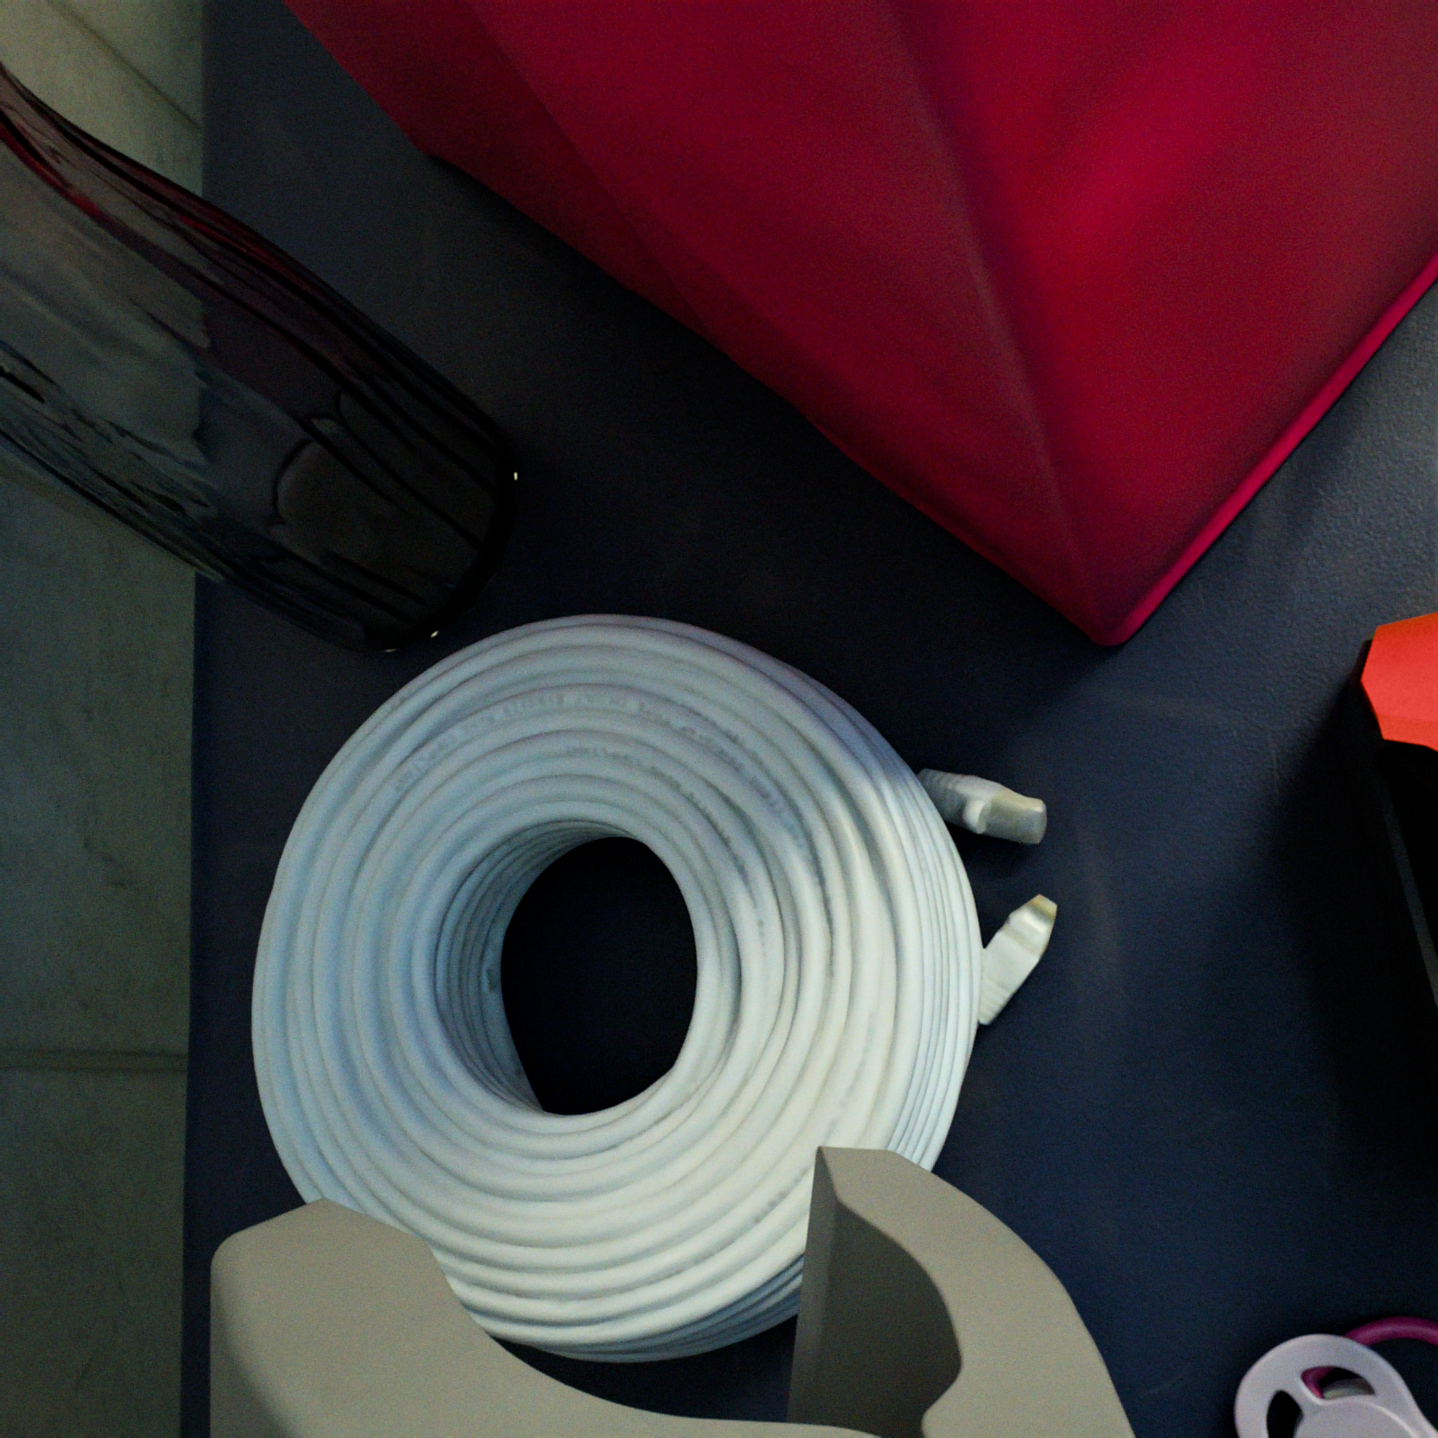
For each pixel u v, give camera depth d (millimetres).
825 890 347
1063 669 398
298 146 512
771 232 272
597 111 280
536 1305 348
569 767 374
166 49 703
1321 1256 352
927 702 407
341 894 382
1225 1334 354
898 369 297
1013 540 348
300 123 513
